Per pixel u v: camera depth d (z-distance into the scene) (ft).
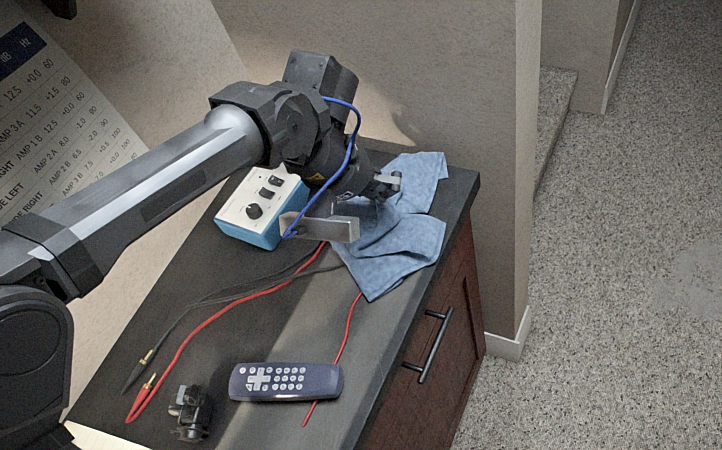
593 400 4.770
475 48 2.179
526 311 4.849
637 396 4.727
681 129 6.127
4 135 1.876
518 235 3.376
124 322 2.580
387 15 2.202
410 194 2.582
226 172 1.374
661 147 6.041
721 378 4.684
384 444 2.680
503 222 3.186
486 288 4.038
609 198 5.809
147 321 2.514
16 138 1.906
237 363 2.326
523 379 4.963
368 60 2.470
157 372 2.367
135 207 1.153
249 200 2.603
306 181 1.940
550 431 4.696
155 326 2.492
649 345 4.937
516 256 3.534
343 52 2.486
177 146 1.301
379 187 2.282
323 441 2.094
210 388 2.287
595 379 4.860
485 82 2.316
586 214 5.753
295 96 1.475
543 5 5.482
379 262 2.391
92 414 2.314
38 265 0.993
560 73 5.992
